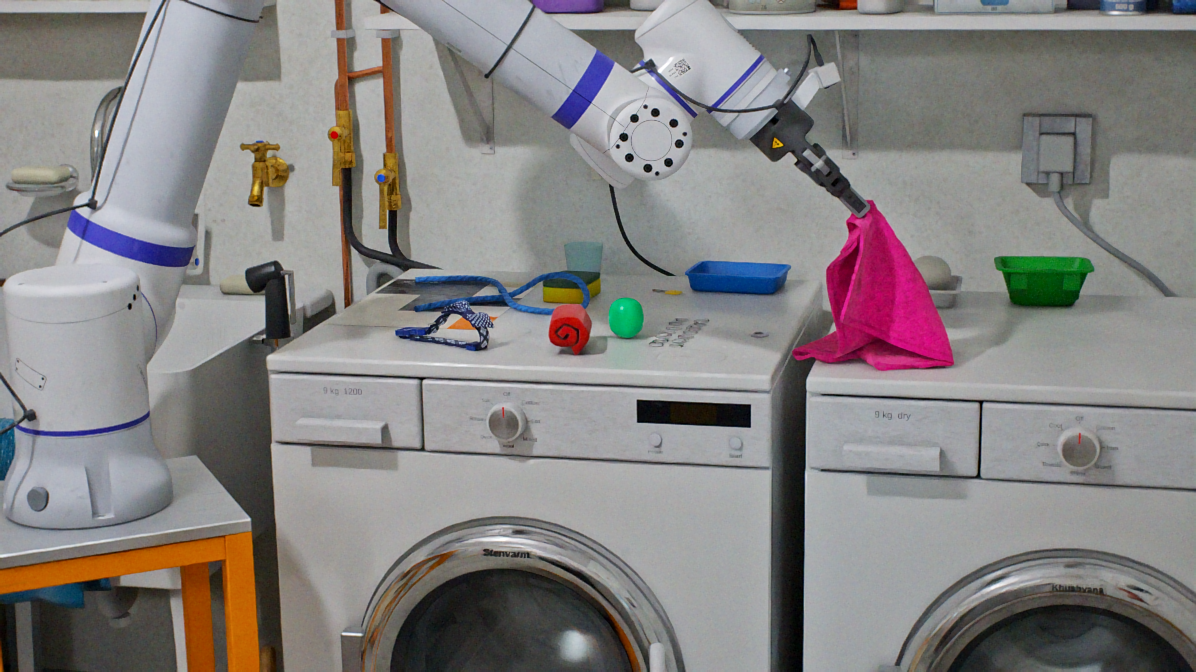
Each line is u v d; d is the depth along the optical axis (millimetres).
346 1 3144
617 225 3130
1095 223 2961
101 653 3532
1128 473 2330
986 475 2369
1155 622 2322
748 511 2453
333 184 3125
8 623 3503
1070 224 2970
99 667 3540
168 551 2205
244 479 2947
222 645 3472
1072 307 2768
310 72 3186
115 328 2202
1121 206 2947
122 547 2180
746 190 3070
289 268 3275
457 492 2536
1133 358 2464
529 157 3136
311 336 2659
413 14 2196
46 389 2191
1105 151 2933
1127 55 2894
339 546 2592
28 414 2190
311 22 3166
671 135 2220
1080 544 2367
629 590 2480
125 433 2233
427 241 3208
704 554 2479
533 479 2508
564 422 2476
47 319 2171
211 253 3300
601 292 2923
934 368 2428
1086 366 2426
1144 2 2627
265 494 3040
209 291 3250
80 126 3300
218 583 3445
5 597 2743
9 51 3297
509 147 3140
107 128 3290
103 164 2350
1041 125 2907
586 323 2531
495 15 2187
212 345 3200
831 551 2440
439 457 2530
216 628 3467
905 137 2995
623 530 2496
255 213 3265
